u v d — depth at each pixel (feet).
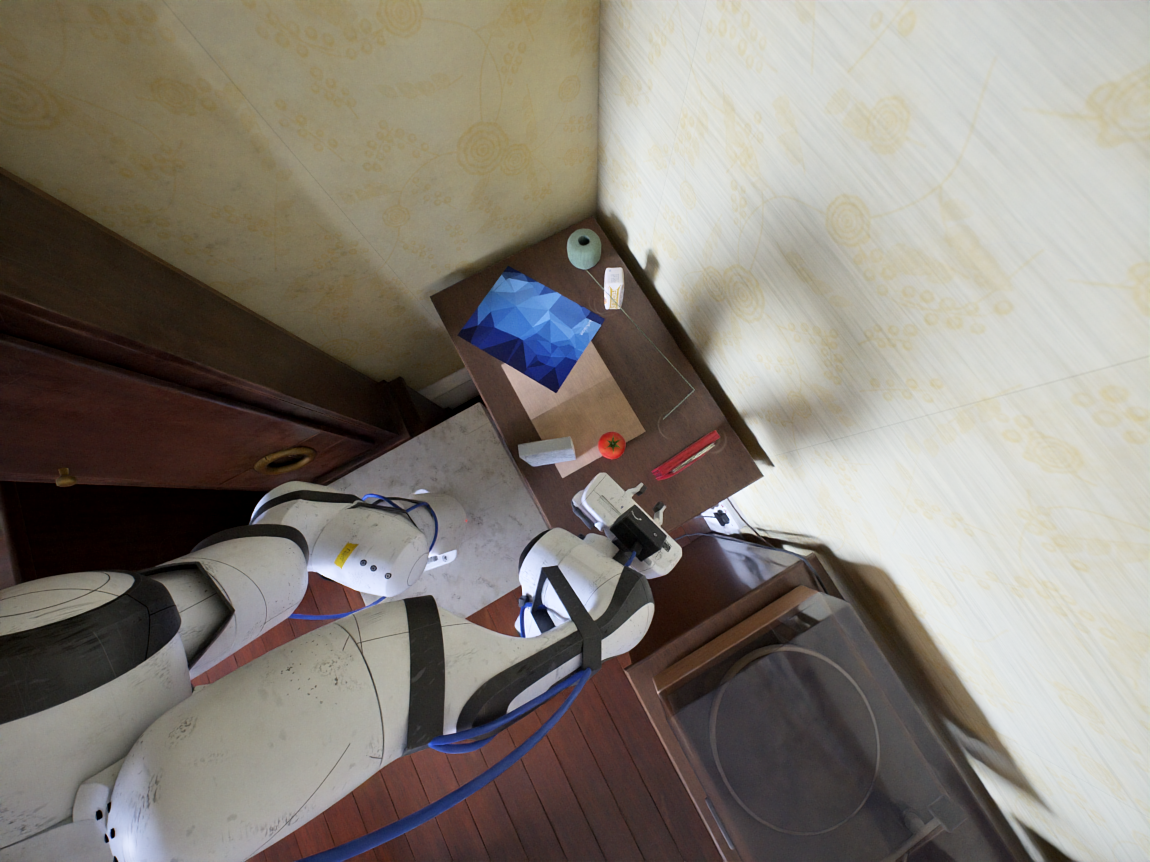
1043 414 1.054
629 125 2.161
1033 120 0.803
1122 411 0.902
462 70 1.824
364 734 0.762
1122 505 0.991
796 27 1.130
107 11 1.182
